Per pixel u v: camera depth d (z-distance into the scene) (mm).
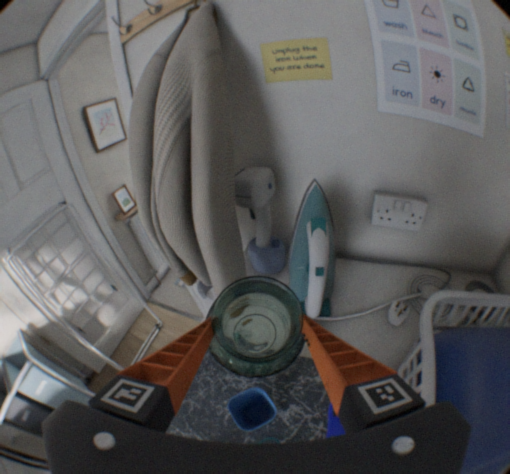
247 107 437
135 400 50
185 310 1613
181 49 253
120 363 1229
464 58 134
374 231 521
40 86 488
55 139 741
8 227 561
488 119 188
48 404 503
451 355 167
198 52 251
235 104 440
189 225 357
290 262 488
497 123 174
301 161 484
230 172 367
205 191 308
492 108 163
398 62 236
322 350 94
